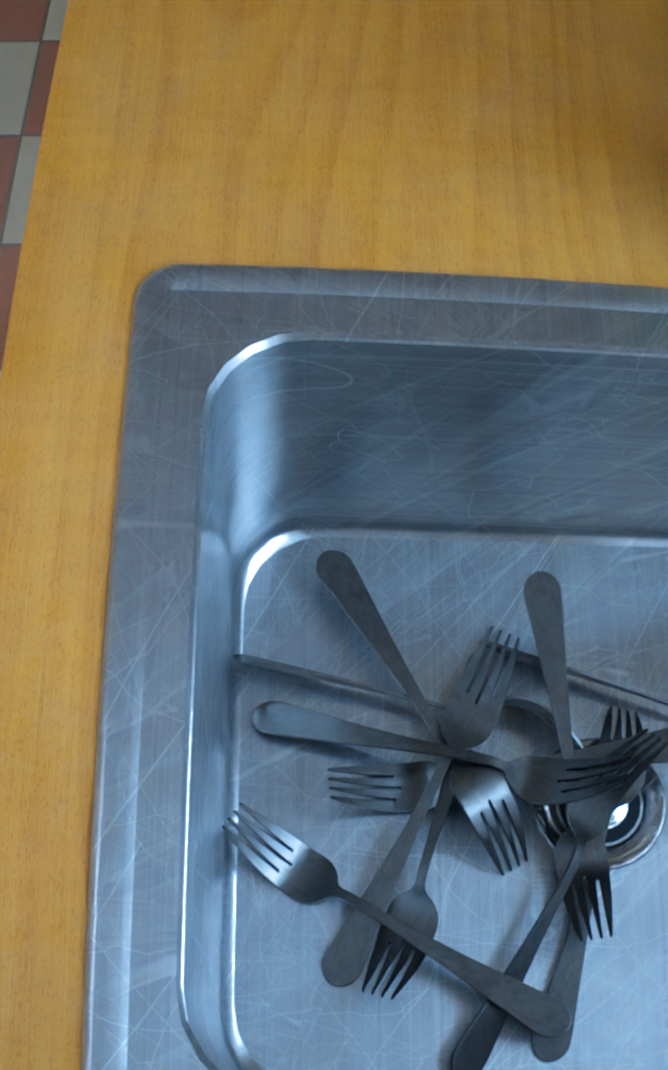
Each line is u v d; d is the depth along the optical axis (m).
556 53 0.769
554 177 0.724
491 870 0.729
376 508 0.796
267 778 0.744
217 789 0.686
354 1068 0.677
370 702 0.767
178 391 0.645
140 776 0.563
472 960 0.687
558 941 0.714
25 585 0.599
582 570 0.812
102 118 0.723
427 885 0.723
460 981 0.701
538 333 0.674
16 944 0.530
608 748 0.734
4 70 1.938
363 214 0.703
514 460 0.755
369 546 0.810
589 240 0.706
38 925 0.534
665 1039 0.692
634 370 0.686
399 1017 0.691
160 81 0.738
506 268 0.693
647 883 0.730
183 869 0.549
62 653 0.586
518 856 0.733
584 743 0.763
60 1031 0.516
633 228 0.712
